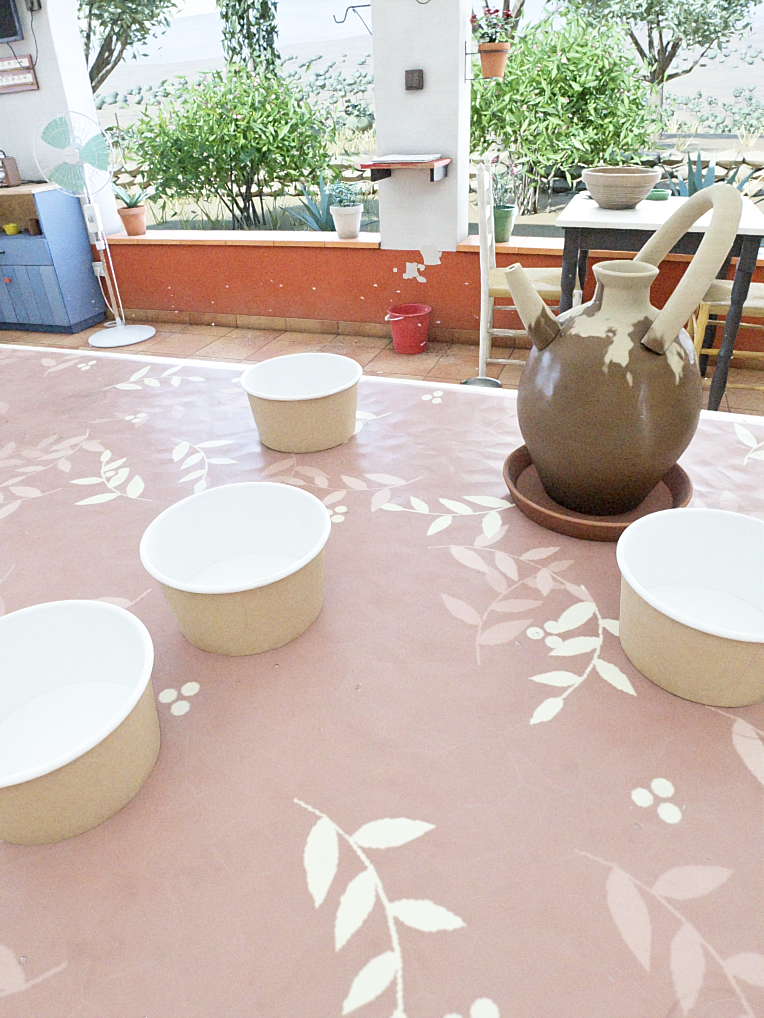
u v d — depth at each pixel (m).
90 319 3.948
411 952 0.320
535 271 2.804
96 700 0.457
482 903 0.339
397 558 0.601
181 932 0.332
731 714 0.435
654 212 2.296
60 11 3.234
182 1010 0.300
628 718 0.438
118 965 0.318
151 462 0.781
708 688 0.432
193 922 0.336
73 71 3.397
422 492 0.697
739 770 0.398
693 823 0.371
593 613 0.527
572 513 0.640
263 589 0.465
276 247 3.443
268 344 3.496
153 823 0.386
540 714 0.444
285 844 0.372
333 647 0.507
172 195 6.067
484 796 0.394
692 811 0.377
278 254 3.460
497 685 0.468
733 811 0.375
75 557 0.622
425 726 0.440
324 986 0.308
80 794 0.361
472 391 0.906
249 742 0.434
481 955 0.318
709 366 2.996
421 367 3.107
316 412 0.751
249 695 0.469
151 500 0.706
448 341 3.388
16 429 0.883
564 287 2.346
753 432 0.776
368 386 0.939
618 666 0.478
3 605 0.564
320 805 0.393
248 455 0.786
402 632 0.518
